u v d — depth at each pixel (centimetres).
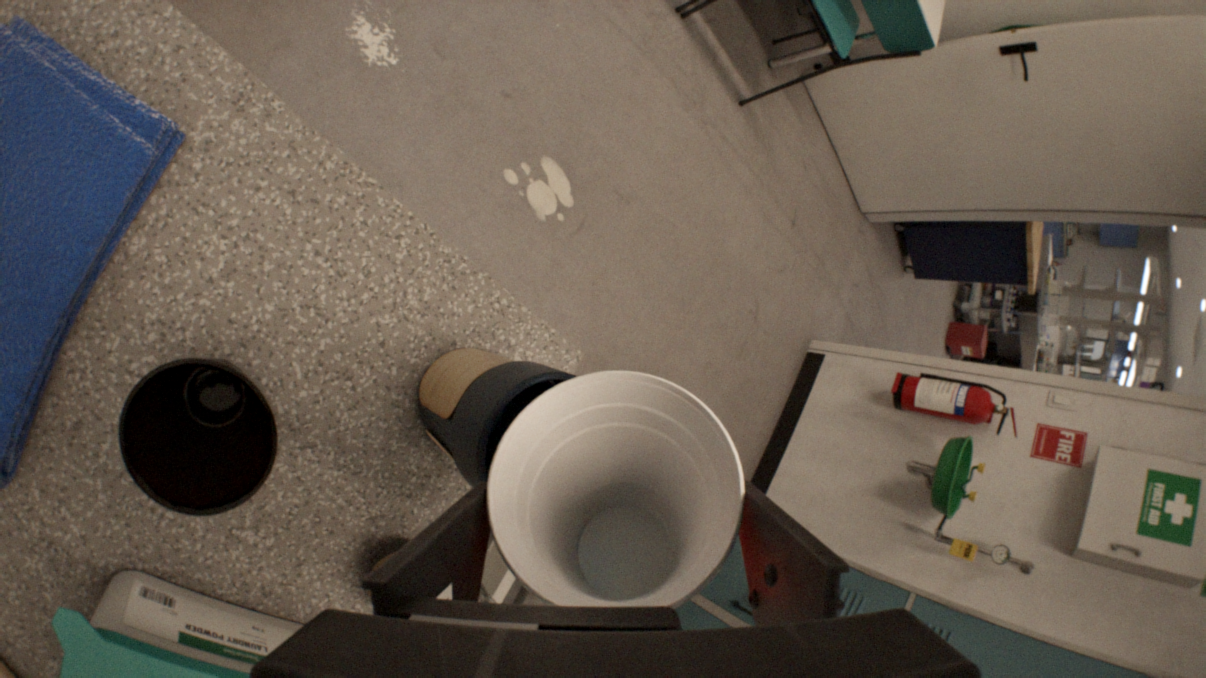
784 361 226.7
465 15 116.0
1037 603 117.5
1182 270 388.6
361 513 30.0
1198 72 89.5
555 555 18.8
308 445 27.5
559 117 137.8
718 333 192.9
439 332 32.3
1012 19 156.2
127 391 20.7
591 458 20.1
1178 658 73.1
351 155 104.6
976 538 143.8
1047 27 125.4
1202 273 301.8
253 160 23.8
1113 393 130.1
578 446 18.9
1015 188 187.4
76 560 18.5
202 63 21.0
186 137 21.3
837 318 257.7
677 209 171.4
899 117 199.4
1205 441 97.0
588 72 141.9
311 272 26.8
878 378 205.9
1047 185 174.2
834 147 237.6
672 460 18.8
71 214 16.5
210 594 23.8
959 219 229.1
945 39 185.4
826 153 234.6
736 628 6.6
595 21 141.0
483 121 123.7
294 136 25.1
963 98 171.2
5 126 13.3
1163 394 115.1
